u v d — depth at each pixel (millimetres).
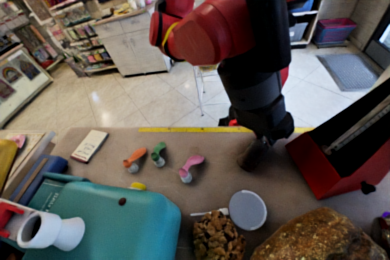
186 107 1831
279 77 205
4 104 2555
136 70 2483
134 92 2299
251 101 216
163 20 332
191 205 294
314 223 185
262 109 238
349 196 245
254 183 295
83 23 2297
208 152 360
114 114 2056
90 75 3121
